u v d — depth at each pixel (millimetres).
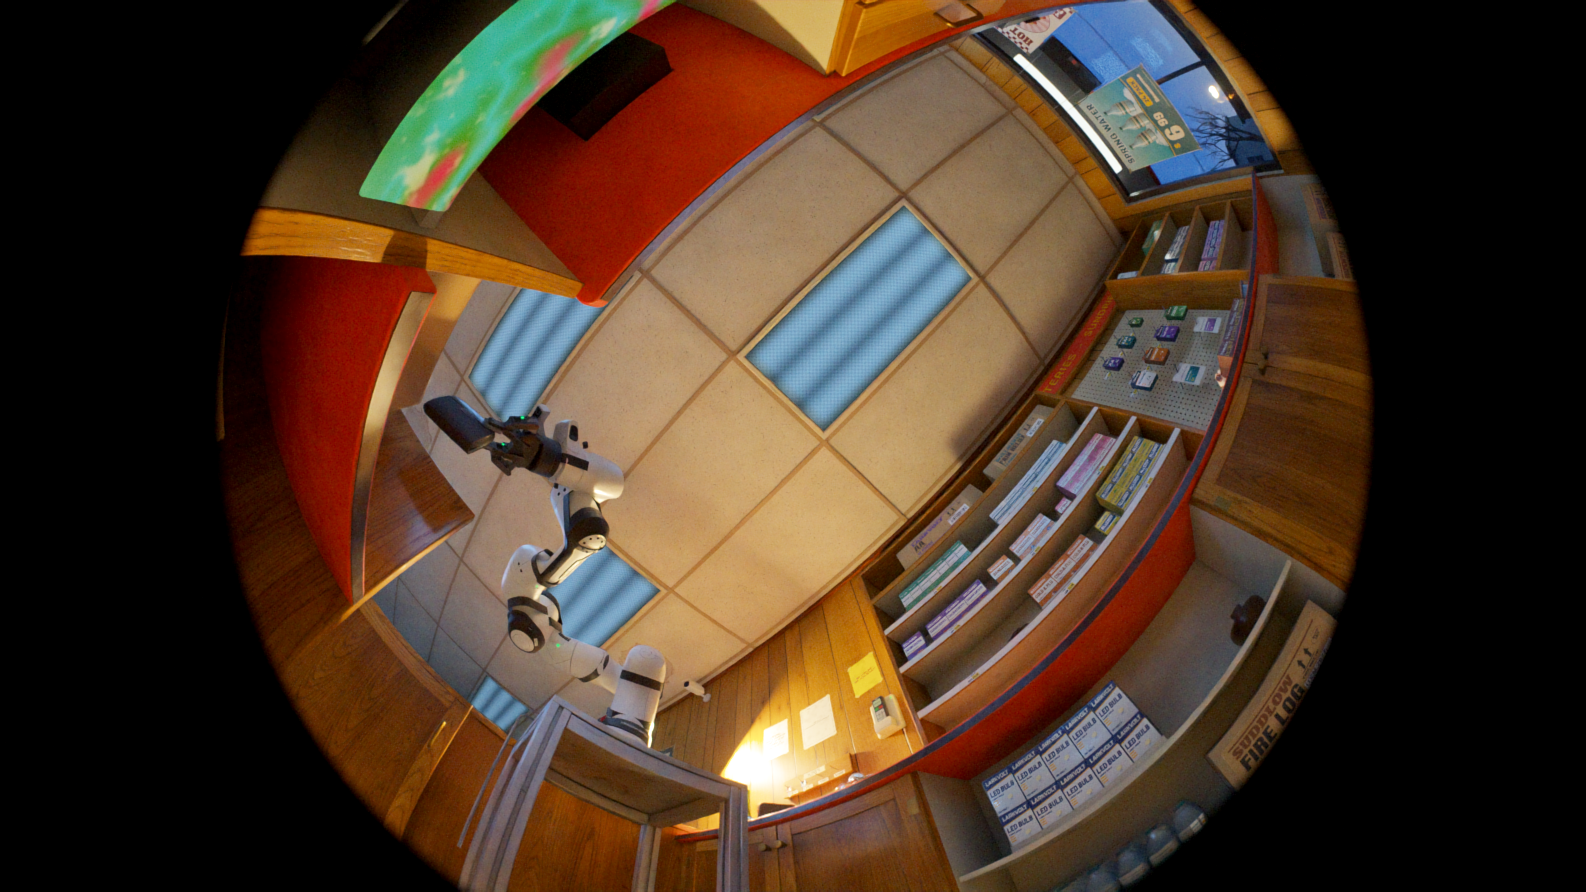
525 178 379
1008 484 1480
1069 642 586
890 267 1841
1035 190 1795
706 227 1756
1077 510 1041
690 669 2207
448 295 376
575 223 403
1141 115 936
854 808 591
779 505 2027
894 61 384
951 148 1732
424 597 2021
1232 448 464
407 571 1969
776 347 1878
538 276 315
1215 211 875
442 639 2111
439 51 92
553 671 2184
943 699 878
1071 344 1859
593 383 1852
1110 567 845
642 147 390
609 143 384
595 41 128
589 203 399
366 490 176
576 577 2030
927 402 1982
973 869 291
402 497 371
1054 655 593
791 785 1054
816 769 1071
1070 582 848
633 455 1932
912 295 1872
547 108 332
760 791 1117
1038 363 1984
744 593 2112
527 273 294
